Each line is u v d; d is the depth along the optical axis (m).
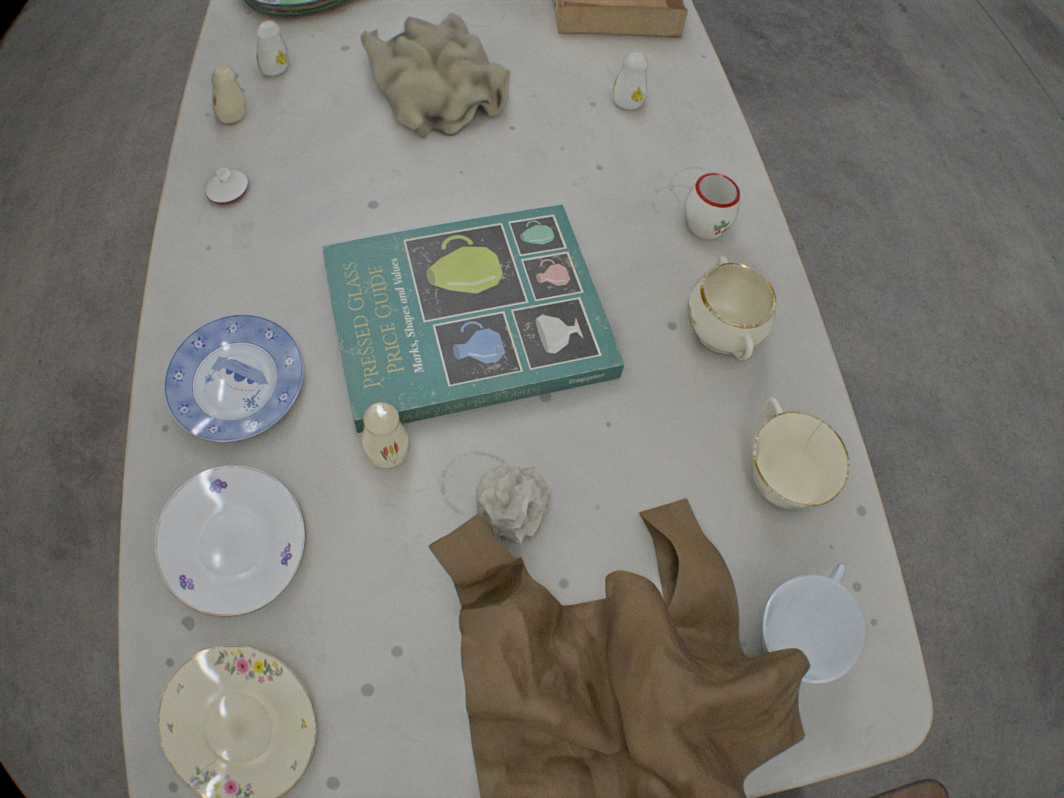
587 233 0.933
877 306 1.876
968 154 2.210
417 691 0.679
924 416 1.741
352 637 0.696
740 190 0.991
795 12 2.451
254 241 0.888
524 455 0.795
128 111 1.982
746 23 2.378
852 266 1.927
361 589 0.717
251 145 0.959
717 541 0.770
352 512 0.751
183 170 0.932
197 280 0.857
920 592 1.540
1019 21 2.774
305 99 1.004
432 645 0.700
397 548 0.739
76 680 1.295
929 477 1.668
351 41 1.069
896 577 0.767
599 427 0.817
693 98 1.068
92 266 1.729
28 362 1.595
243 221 0.900
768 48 2.324
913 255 1.971
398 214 0.922
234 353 0.812
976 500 1.651
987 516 1.635
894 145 2.174
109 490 1.483
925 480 1.664
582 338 0.832
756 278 0.849
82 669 1.308
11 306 1.658
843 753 0.679
